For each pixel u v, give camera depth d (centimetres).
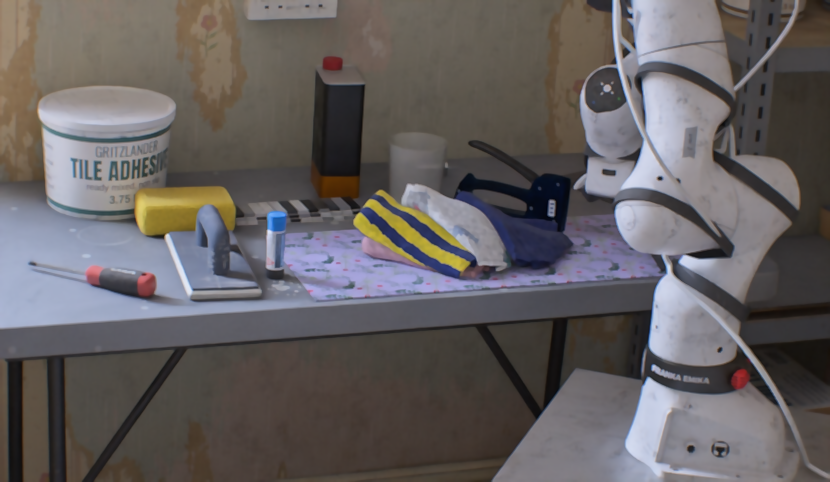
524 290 297.2
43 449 350.8
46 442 350.5
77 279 291.0
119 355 349.5
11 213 315.2
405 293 292.6
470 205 308.7
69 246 303.2
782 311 349.8
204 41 335.5
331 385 364.6
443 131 355.0
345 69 331.7
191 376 355.2
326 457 369.3
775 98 374.4
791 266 363.4
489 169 349.1
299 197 329.9
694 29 250.4
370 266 301.8
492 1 349.7
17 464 334.4
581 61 359.0
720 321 251.2
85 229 310.4
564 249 310.5
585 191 313.8
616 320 379.3
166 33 333.0
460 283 297.5
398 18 345.2
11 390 329.1
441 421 374.5
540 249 305.5
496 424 378.5
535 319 306.1
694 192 247.3
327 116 324.9
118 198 313.5
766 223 253.5
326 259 303.5
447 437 376.0
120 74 332.8
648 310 312.0
